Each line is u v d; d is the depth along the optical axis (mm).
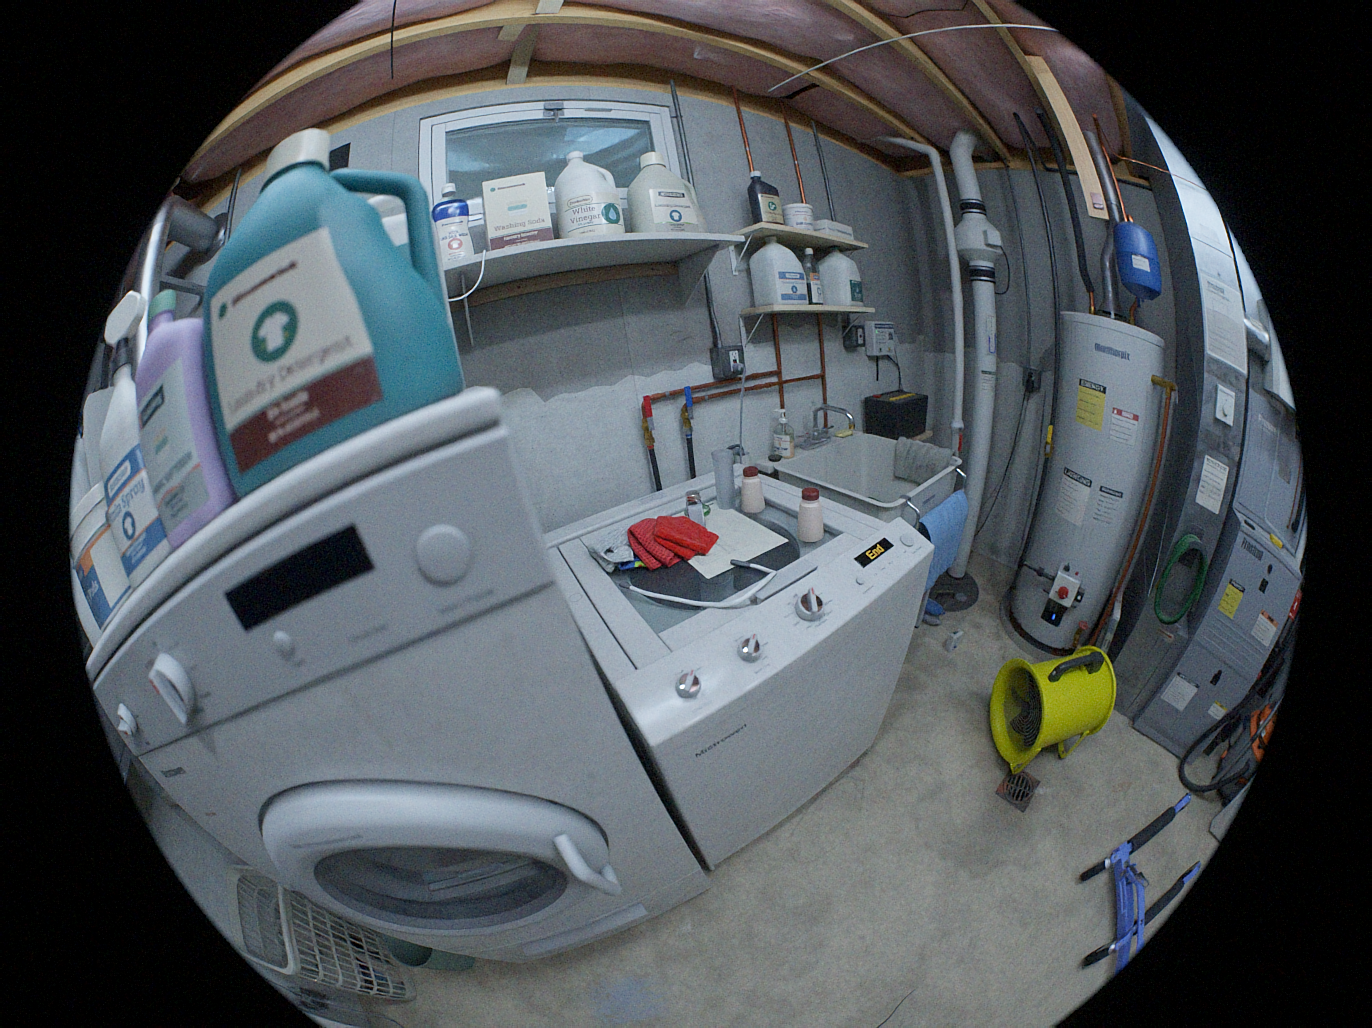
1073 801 616
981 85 359
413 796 223
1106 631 941
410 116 401
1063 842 510
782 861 869
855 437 1579
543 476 1070
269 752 144
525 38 351
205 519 118
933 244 1483
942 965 367
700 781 548
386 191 148
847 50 439
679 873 606
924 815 870
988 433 1466
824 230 1084
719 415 1314
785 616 593
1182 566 508
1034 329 1230
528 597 246
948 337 1709
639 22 351
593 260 817
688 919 730
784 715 603
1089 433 849
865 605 611
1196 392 350
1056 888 376
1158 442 778
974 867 628
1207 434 321
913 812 895
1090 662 731
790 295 1077
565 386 1012
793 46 479
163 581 70
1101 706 655
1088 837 453
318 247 112
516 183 548
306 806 153
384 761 214
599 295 958
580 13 271
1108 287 605
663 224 765
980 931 411
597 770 344
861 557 685
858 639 649
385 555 180
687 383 1207
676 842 517
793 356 1393
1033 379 1317
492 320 836
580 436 1088
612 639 623
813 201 1168
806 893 752
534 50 437
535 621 255
